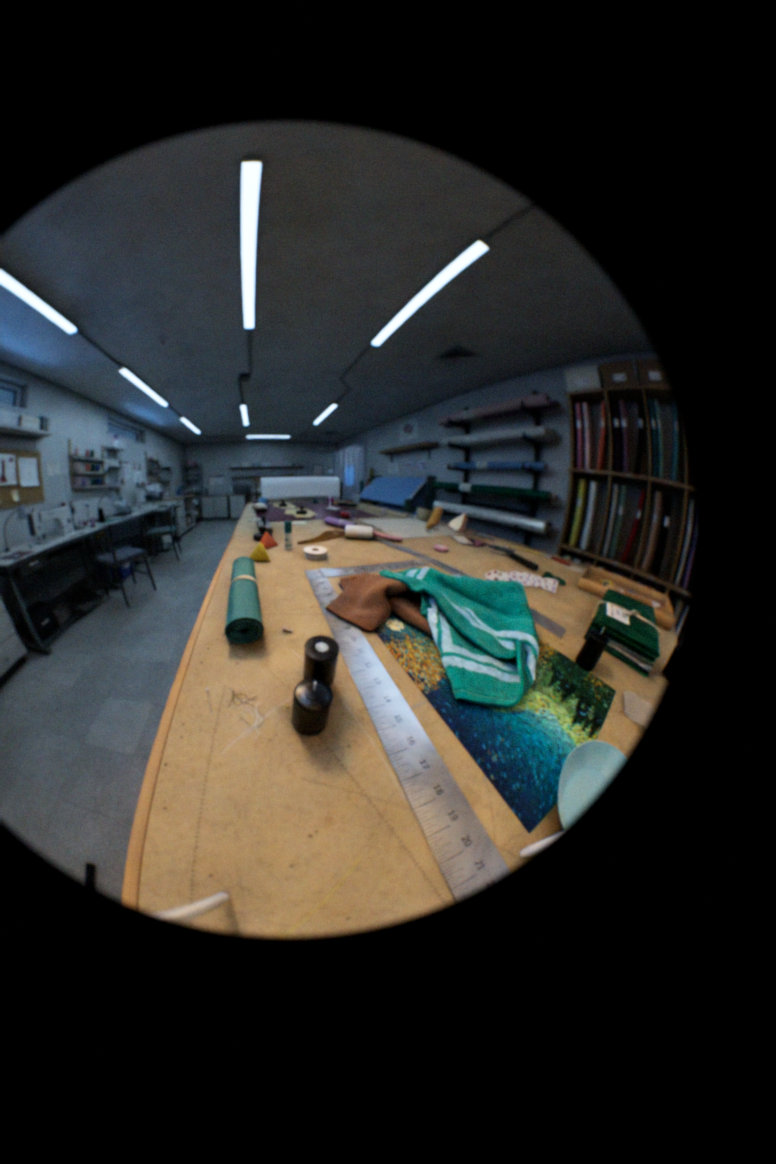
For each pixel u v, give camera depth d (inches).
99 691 30.07
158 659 43.49
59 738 16.26
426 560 20.83
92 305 24.54
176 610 65.69
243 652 9.81
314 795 3.48
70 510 56.09
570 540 34.05
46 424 46.23
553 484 43.49
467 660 6.92
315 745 5.17
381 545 27.03
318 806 3.13
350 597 14.32
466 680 6.05
